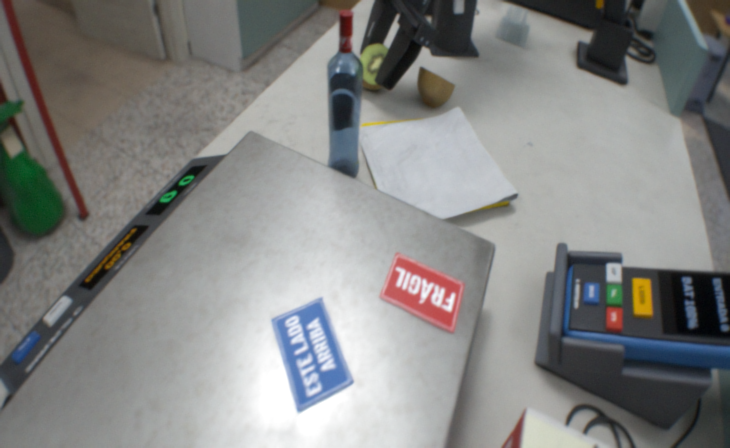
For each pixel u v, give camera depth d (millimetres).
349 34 391
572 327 326
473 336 297
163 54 2476
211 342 280
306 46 2692
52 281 1449
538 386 338
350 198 377
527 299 393
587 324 322
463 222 452
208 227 345
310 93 596
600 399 332
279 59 2563
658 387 293
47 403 242
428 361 282
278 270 322
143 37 2444
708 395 334
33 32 2735
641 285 321
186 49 2512
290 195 375
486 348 358
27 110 1663
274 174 391
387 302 309
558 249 377
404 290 316
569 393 335
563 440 239
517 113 598
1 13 1431
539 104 619
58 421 236
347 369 273
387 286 317
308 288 313
